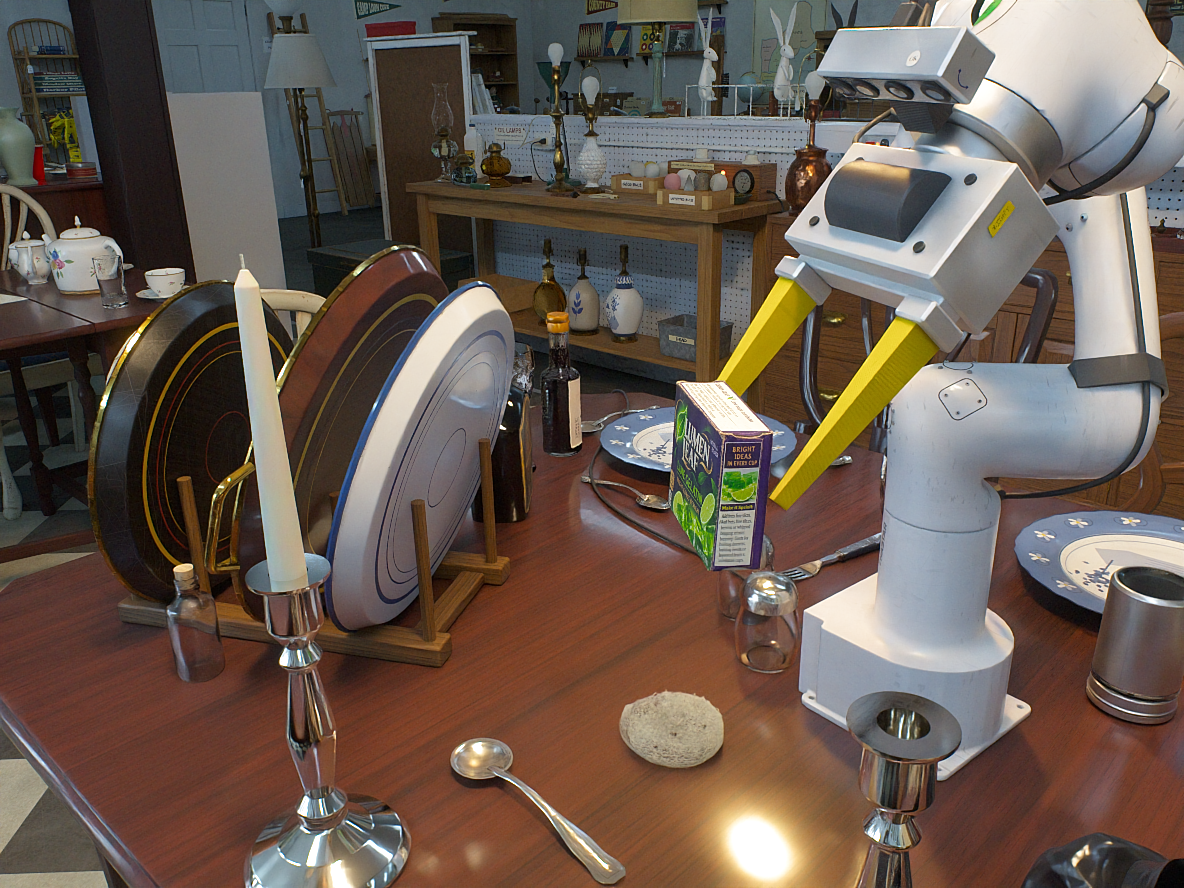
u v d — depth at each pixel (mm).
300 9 9157
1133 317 658
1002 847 641
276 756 743
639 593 964
